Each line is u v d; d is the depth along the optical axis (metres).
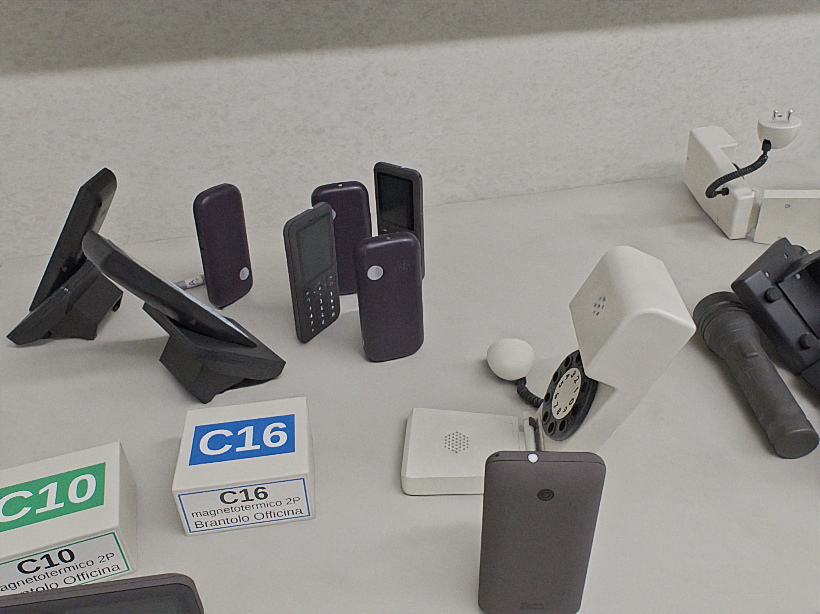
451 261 0.732
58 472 0.418
